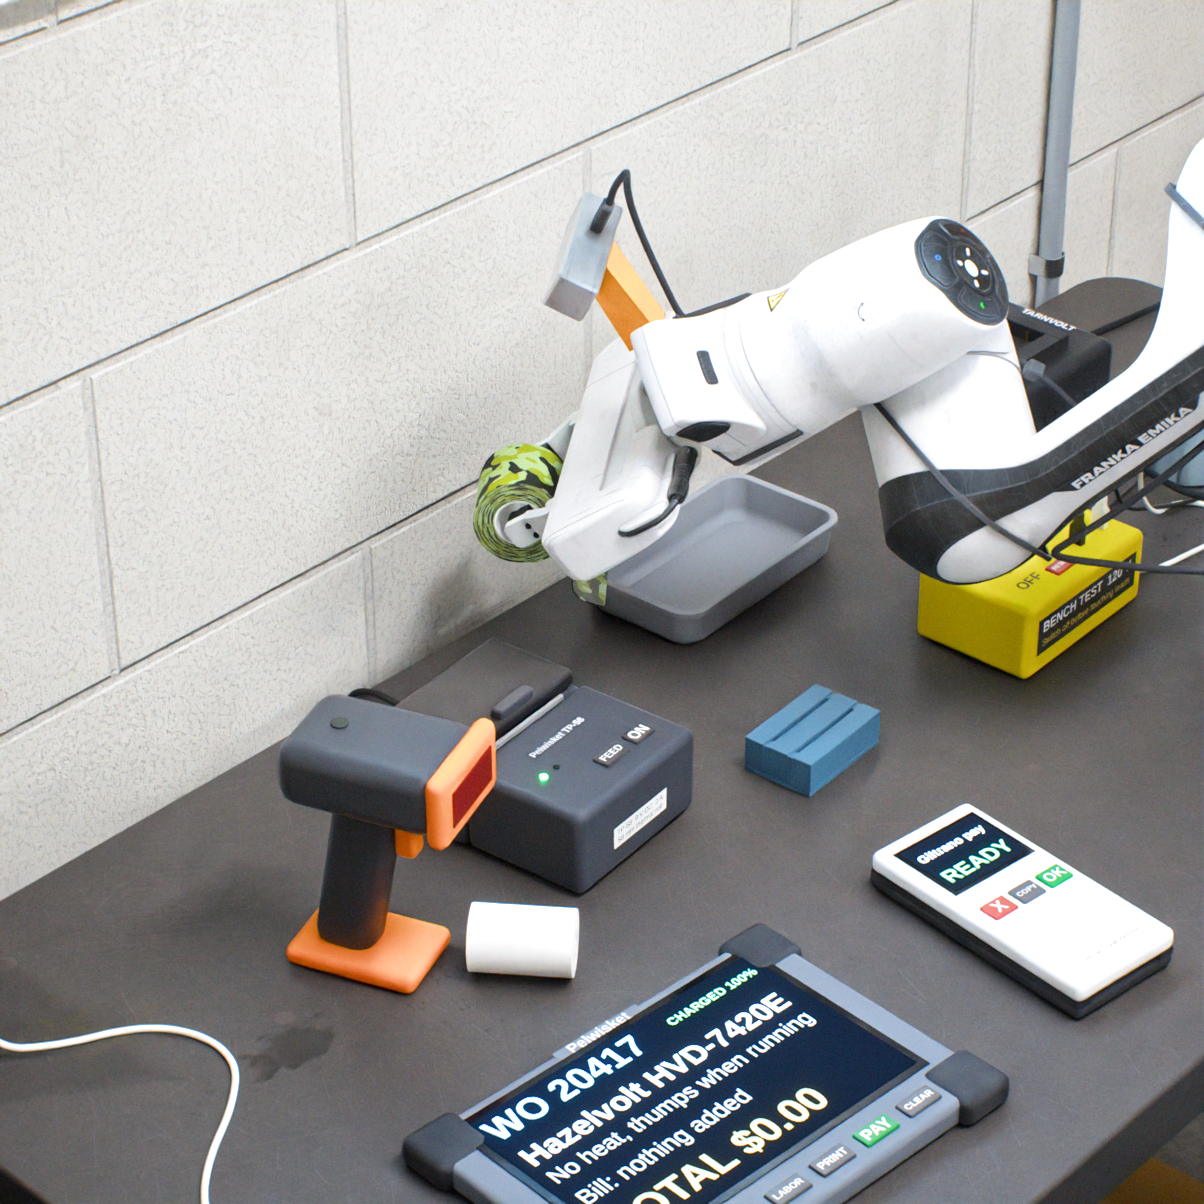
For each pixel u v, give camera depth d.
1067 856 1.864
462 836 1.868
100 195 1.747
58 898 1.834
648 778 1.846
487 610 2.140
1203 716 1.984
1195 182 1.785
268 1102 1.687
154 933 1.807
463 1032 1.735
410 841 1.727
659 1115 1.651
